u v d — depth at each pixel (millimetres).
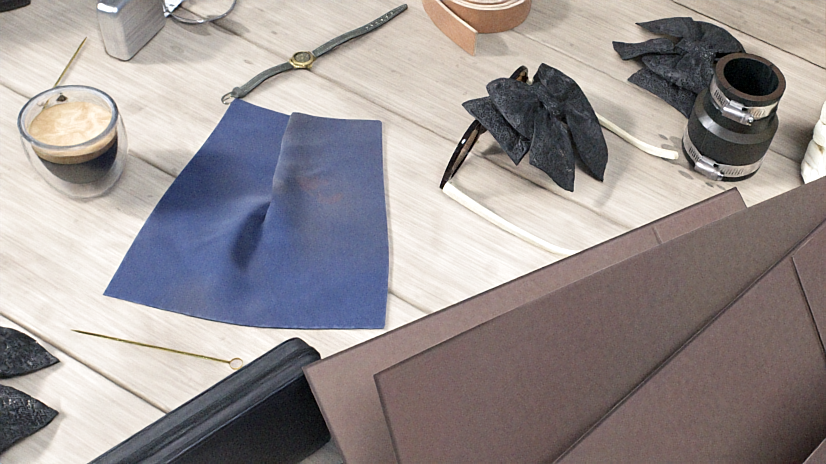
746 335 518
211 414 492
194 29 813
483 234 723
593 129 773
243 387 504
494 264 707
